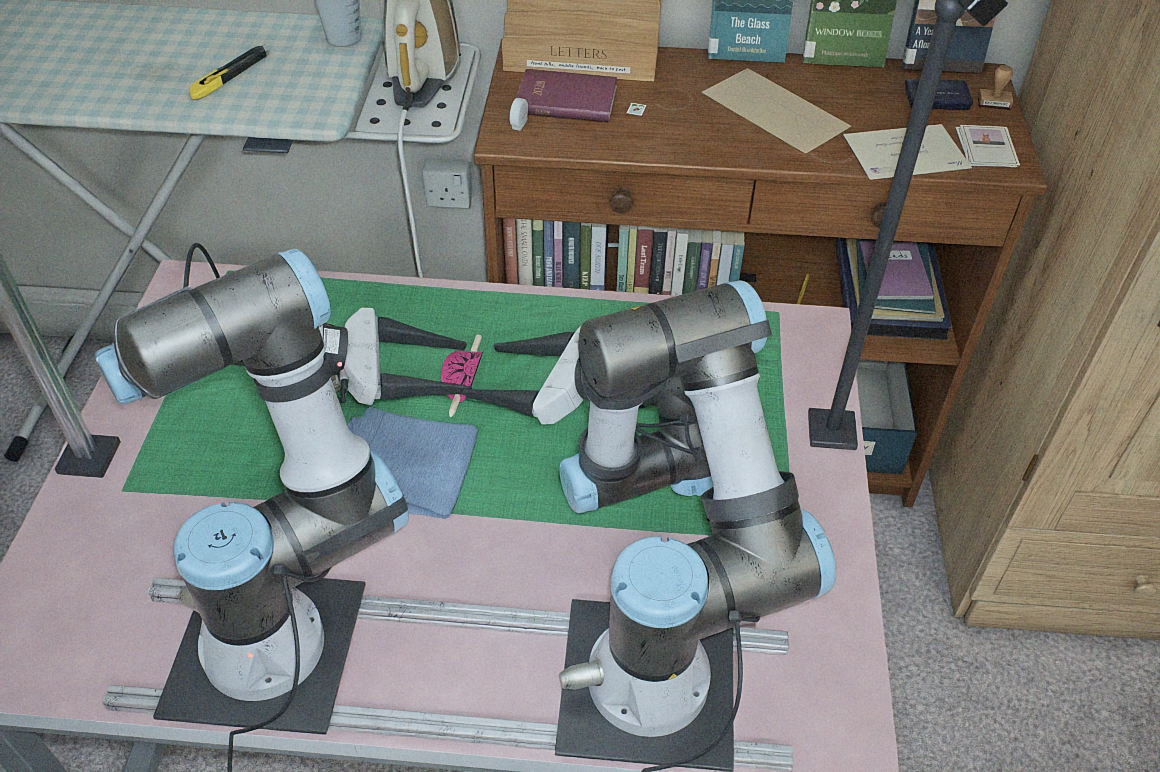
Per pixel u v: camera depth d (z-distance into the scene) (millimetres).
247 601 1052
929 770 1869
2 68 1727
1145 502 1744
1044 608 1992
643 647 1037
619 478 1165
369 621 1244
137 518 1334
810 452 1419
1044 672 1996
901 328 1946
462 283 1627
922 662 2005
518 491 1369
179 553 1028
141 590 1267
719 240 1853
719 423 1050
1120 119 1484
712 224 1745
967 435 2056
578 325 1569
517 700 1181
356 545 1102
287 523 1066
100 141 2139
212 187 2203
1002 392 1879
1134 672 1999
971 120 1740
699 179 1679
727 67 1834
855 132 1713
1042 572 1904
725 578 1034
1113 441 1653
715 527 1072
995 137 1707
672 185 1691
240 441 1416
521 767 1153
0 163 2198
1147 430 1623
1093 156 1564
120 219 2001
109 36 1796
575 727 1134
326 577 1282
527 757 1139
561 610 1257
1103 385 1559
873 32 1803
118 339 938
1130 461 1676
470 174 2130
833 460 1411
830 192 1679
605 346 1005
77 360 2484
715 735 1130
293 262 984
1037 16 1812
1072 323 1600
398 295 1606
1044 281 1719
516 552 1309
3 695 1178
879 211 1666
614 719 1127
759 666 1213
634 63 1784
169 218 2271
